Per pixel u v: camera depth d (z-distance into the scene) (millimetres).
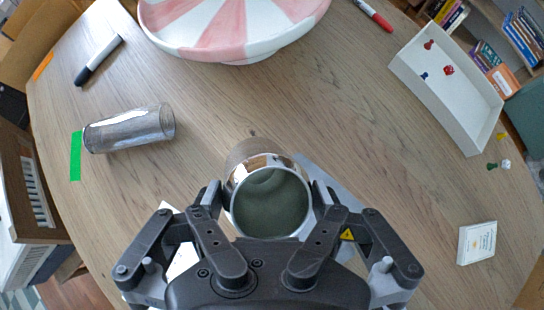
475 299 266
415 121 335
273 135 341
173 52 240
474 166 315
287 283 82
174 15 268
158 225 112
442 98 338
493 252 265
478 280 274
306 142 337
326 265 92
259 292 78
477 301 265
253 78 359
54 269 563
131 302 78
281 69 360
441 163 321
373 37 366
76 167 347
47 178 348
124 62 383
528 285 691
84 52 400
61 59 406
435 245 297
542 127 730
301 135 339
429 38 362
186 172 337
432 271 289
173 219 124
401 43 363
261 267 91
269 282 83
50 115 376
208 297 74
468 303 267
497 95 298
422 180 318
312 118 343
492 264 277
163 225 113
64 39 421
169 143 346
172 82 366
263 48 237
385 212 313
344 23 374
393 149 329
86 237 323
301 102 348
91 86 379
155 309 296
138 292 77
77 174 344
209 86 361
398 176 321
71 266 595
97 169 345
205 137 345
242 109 351
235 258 85
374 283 86
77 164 348
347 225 127
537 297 547
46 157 357
